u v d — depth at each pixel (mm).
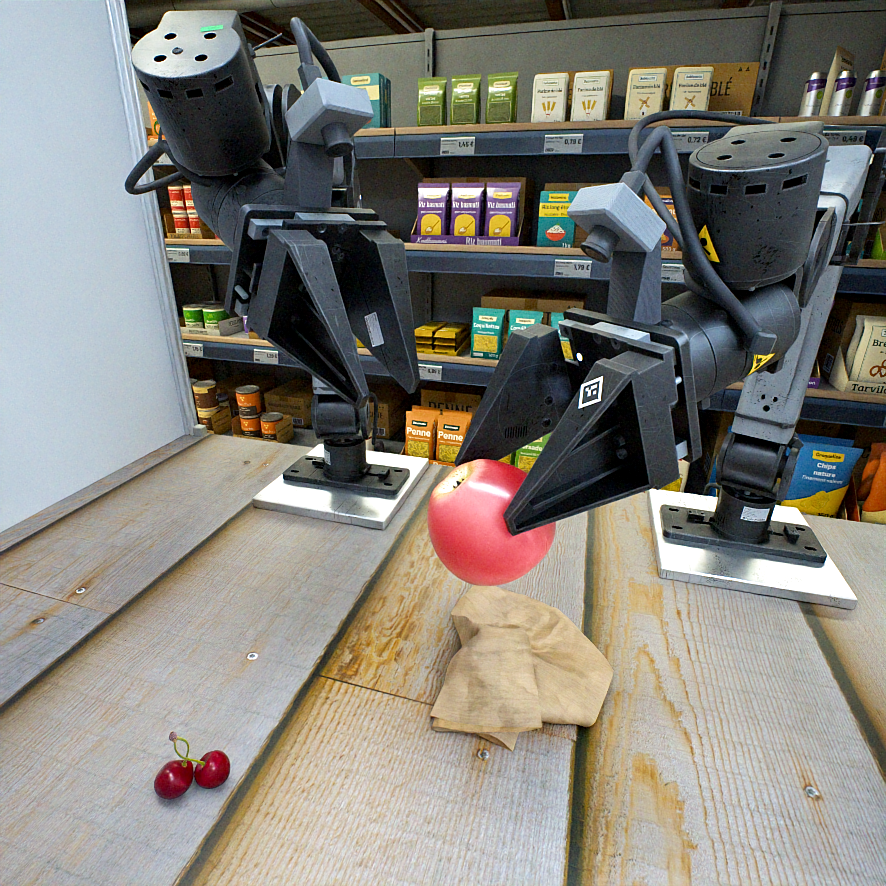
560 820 369
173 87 272
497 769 404
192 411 1002
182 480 840
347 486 784
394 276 332
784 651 516
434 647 520
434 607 574
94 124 751
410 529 716
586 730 436
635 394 235
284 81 2229
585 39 1858
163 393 949
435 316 2431
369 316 346
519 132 1690
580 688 457
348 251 340
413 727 438
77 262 756
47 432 744
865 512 1717
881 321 1583
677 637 534
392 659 505
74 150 728
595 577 624
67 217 732
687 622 554
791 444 605
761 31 1703
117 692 464
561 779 397
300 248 283
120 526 714
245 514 747
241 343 2244
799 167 229
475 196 1835
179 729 432
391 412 2408
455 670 457
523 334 319
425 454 2128
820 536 707
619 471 275
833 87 1471
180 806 374
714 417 2060
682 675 489
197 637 528
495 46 1950
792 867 340
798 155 232
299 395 2525
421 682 481
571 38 1870
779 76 1734
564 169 2040
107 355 825
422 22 7619
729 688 475
